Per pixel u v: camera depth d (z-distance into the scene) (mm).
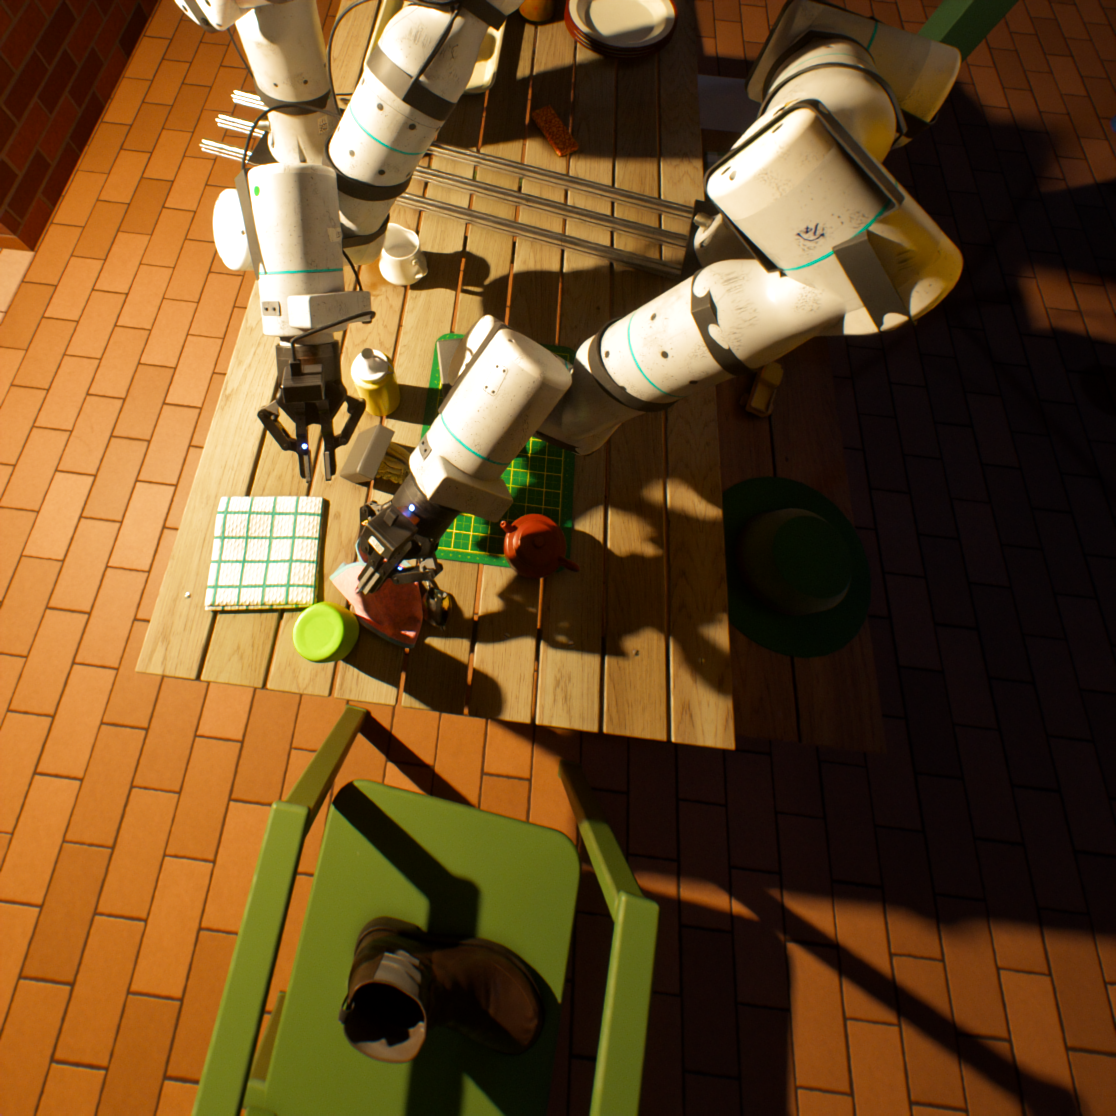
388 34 627
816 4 714
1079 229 2078
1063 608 1564
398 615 825
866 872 1324
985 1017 1230
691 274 1051
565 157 1187
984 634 1532
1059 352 1876
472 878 970
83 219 1978
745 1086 1179
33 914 1255
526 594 852
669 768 1394
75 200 2009
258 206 667
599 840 980
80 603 1503
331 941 934
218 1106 691
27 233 1887
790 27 700
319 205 672
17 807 1329
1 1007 1196
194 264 1920
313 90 993
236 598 827
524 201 1115
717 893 1301
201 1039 1185
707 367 554
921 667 1497
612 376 633
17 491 1612
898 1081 1187
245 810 1339
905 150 2206
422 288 1055
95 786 1349
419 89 632
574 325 1033
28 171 1862
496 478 673
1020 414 1786
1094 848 1353
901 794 1385
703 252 1053
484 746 1402
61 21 1925
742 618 1112
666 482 930
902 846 1345
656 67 1390
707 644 832
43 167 1921
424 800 1012
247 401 959
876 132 501
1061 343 1890
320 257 678
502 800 1360
